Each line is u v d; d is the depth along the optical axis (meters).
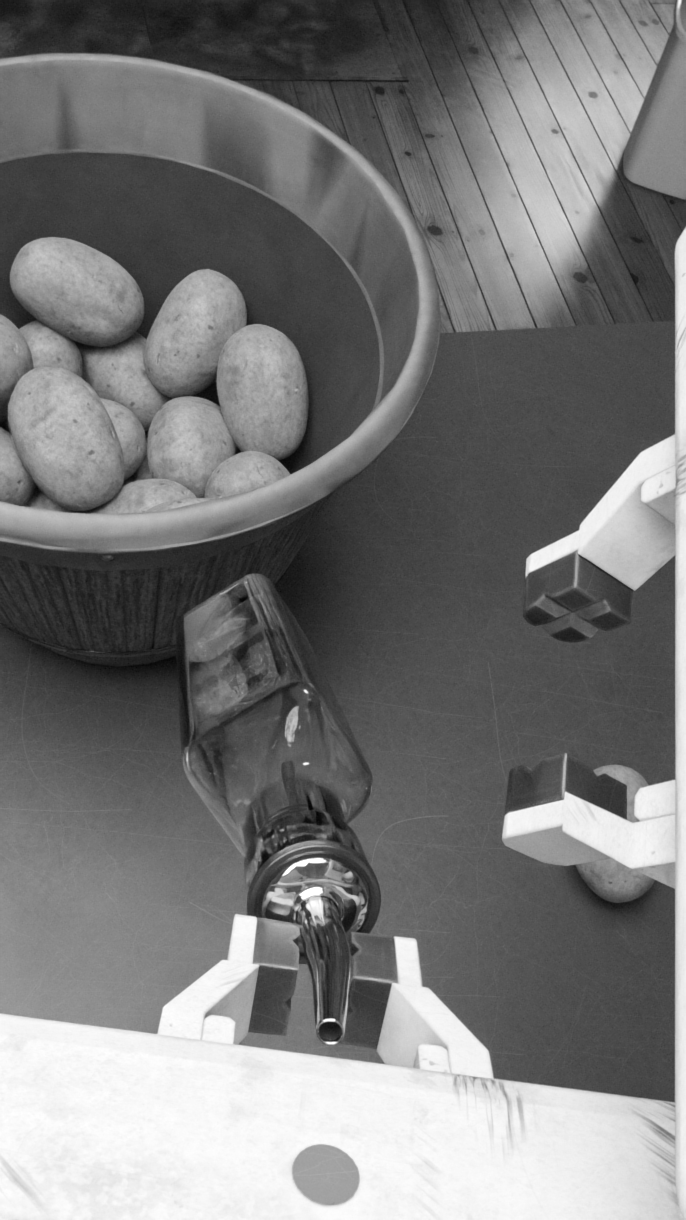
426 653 0.838
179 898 0.712
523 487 0.940
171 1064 0.168
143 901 0.708
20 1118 0.154
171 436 0.725
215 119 0.688
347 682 0.814
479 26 2.747
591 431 0.986
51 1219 0.140
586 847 0.192
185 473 0.723
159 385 0.761
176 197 0.733
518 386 1.002
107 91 0.678
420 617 0.854
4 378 0.669
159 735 0.770
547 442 0.971
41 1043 0.167
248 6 2.634
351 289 0.687
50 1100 0.157
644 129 2.396
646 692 0.849
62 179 0.715
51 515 0.485
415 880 0.743
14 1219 0.139
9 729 0.755
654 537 0.214
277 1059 0.173
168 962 0.690
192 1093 0.163
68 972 0.678
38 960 0.679
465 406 0.979
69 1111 0.156
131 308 0.739
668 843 0.162
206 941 0.701
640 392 1.022
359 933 0.222
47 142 0.695
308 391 0.765
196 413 0.737
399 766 0.785
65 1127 0.153
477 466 0.944
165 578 0.577
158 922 0.702
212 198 0.727
